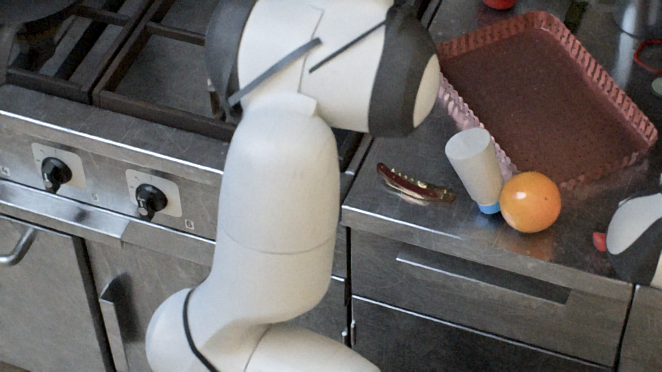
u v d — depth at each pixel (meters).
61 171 2.067
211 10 2.503
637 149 1.925
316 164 1.224
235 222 1.256
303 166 1.218
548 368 2.016
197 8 2.508
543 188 1.782
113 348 2.371
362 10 1.248
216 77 1.276
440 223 1.849
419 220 1.854
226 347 1.353
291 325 1.399
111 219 2.127
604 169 1.880
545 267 1.809
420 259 1.901
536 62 2.043
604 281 1.786
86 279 2.282
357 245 1.969
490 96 2.000
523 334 1.978
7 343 2.532
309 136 1.225
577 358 1.980
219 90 1.284
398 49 1.232
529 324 1.956
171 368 1.397
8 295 2.398
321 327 2.152
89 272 2.287
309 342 1.373
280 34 1.248
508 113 1.977
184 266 2.169
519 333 1.980
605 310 1.873
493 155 1.796
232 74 1.262
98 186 2.092
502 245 1.822
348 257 2.003
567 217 1.851
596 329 1.910
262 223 1.241
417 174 1.907
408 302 2.023
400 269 1.915
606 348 1.932
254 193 1.230
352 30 1.241
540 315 1.932
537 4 2.130
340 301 2.072
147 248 2.172
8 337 2.513
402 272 1.918
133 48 2.071
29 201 2.155
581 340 1.940
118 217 2.127
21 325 2.460
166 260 2.175
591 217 1.849
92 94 2.001
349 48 1.236
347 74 1.235
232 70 1.261
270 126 1.226
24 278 2.335
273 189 1.223
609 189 1.881
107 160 2.036
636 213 1.452
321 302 2.103
